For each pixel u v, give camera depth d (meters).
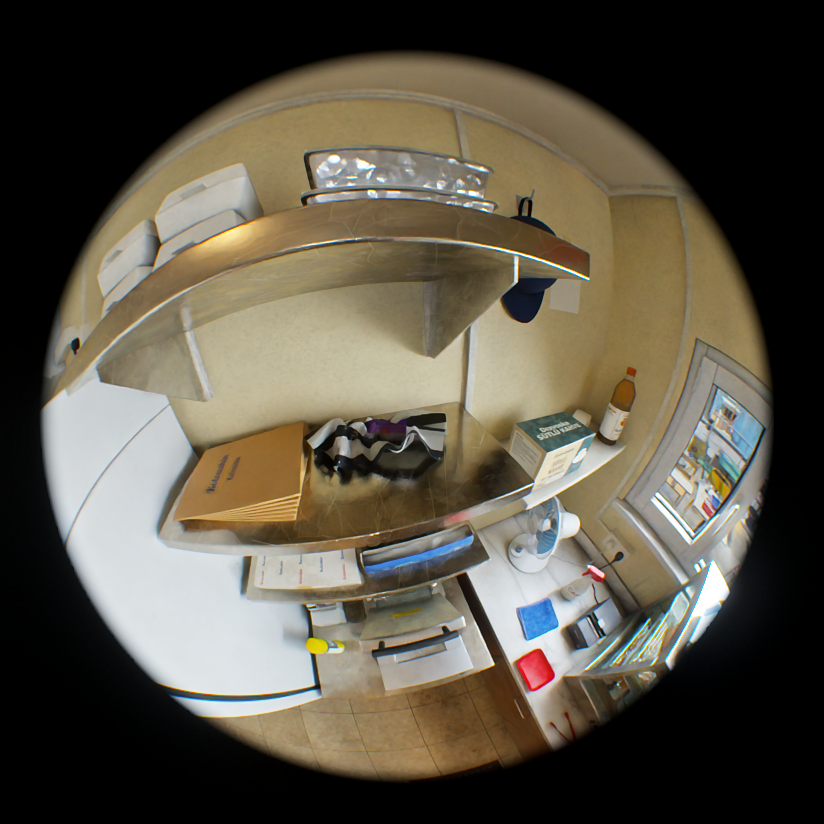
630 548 0.431
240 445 0.346
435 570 0.417
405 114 0.126
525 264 0.133
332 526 0.232
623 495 0.524
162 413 0.252
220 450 0.333
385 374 0.425
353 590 0.375
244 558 0.411
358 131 0.145
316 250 0.090
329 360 0.381
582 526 0.729
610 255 0.373
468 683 0.618
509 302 0.395
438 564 0.430
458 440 0.371
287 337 0.337
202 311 0.147
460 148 0.191
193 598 0.172
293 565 0.397
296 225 0.075
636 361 0.438
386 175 0.113
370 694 0.299
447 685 0.628
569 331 0.486
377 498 0.271
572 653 0.292
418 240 0.097
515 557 0.740
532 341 0.472
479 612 0.698
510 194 0.267
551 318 0.451
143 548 0.118
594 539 0.644
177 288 0.064
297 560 0.411
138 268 0.065
